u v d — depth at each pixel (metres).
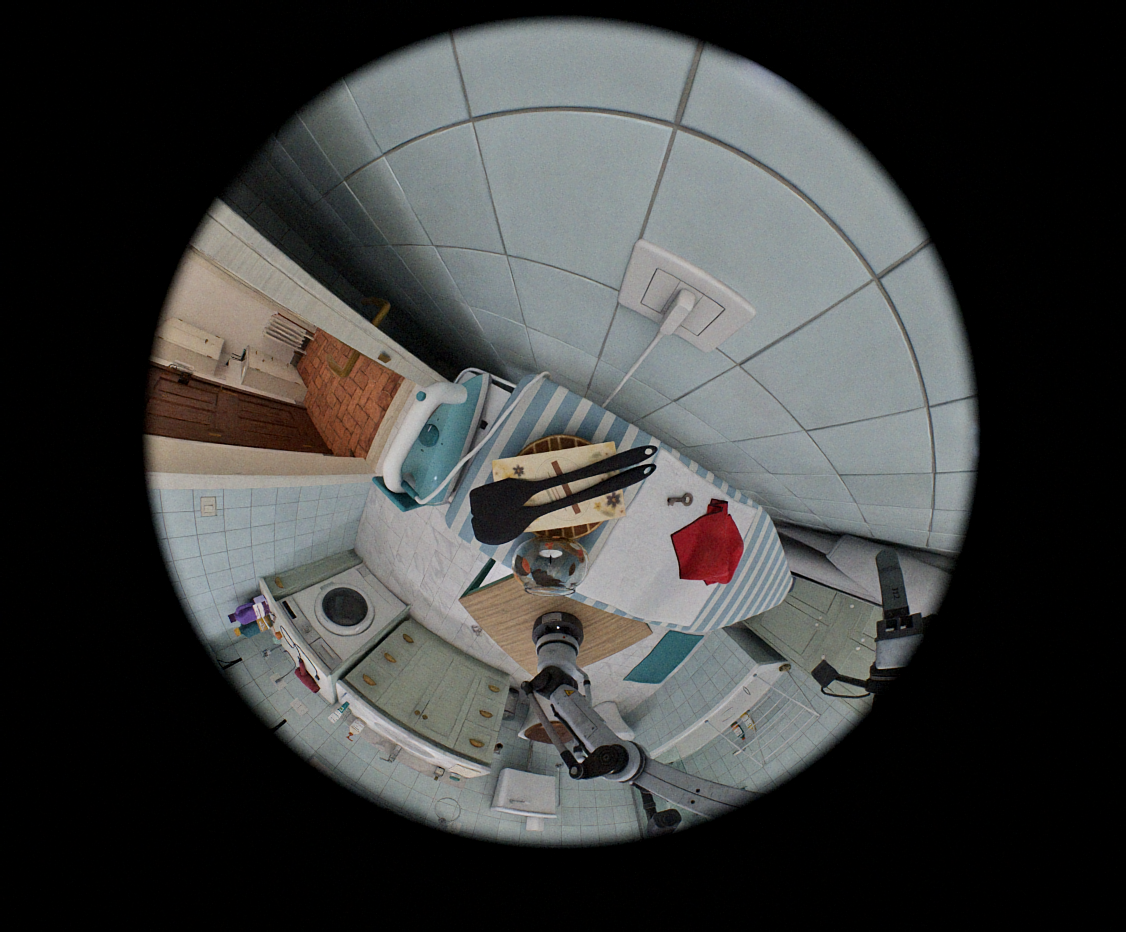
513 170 0.080
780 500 0.355
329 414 1.279
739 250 0.073
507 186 0.096
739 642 0.722
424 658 0.719
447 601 1.059
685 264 0.105
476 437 0.361
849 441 0.099
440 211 0.132
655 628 1.014
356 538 1.112
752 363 0.147
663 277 0.126
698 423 0.325
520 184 0.092
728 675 0.549
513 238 0.156
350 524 1.030
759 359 0.137
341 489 0.896
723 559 0.262
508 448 0.345
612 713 0.717
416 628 0.946
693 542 0.312
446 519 0.327
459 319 0.439
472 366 0.940
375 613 0.769
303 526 0.602
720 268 0.094
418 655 0.712
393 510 1.159
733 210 0.052
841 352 0.063
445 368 1.310
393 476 0.225
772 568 0.292
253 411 0.560
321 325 0.127
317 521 0.714
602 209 0.097
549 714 0.597
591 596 0.302
